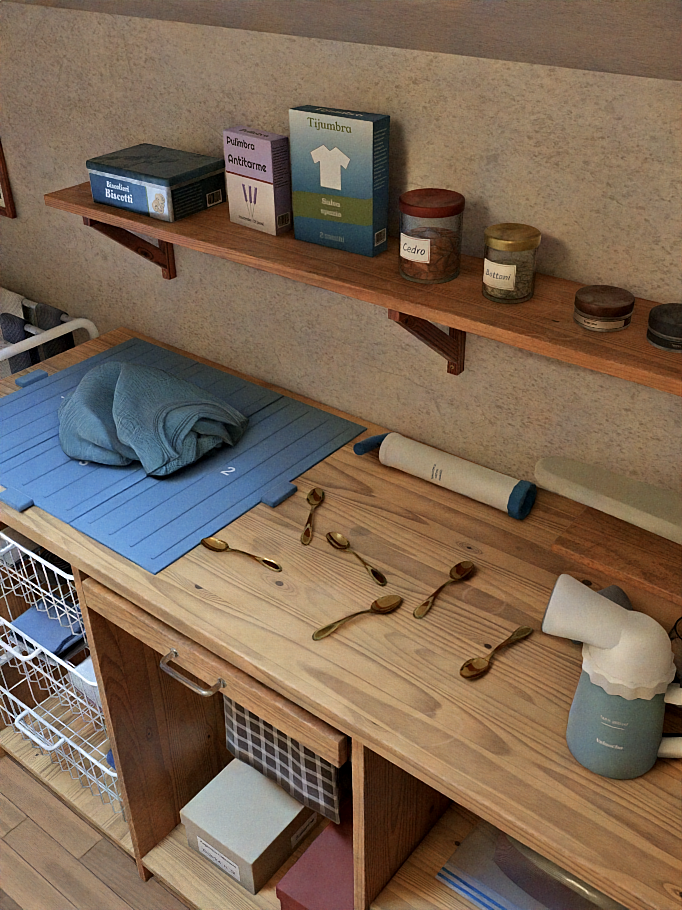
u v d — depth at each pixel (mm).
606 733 1018
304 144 1396
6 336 2032
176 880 1819
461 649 1221
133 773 1747
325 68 1443
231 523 1458
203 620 1274
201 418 1567
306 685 1172
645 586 1305
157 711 1743
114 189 1611
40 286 2229
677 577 1311
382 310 1584
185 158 1624
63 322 2053
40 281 2219
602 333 1186
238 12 1344
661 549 1363
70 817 2035
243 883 1794
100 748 2091
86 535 1437
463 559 1376
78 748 1838
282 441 1650
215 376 1860
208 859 1847
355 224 1408
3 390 1835
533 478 1536
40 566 1748
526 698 1149
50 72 1861
